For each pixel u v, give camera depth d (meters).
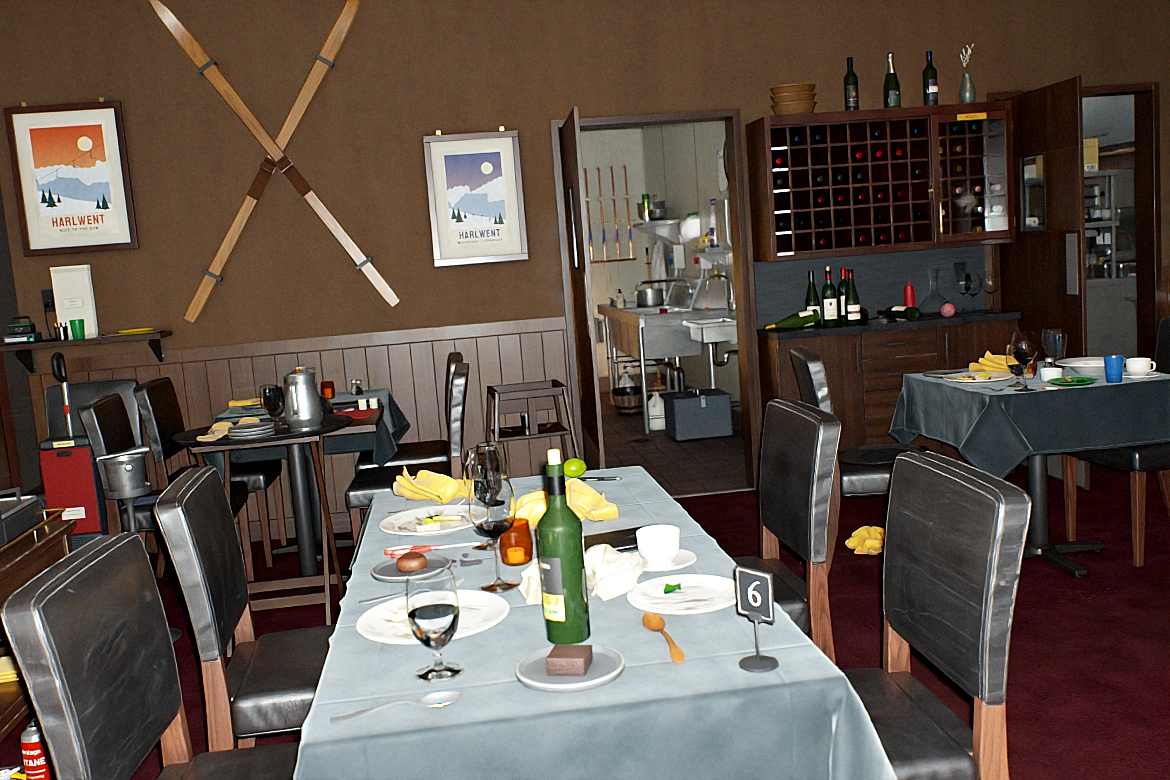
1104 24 6.011
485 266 5.740
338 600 4.596
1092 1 5.987
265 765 2.016
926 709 2.063
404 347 5.736
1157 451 4.163
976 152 5.774
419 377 5.763
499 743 1.492
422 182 5.649
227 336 5.616
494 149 5.665
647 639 1.763
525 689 1.597
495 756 1.491
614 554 2.076
